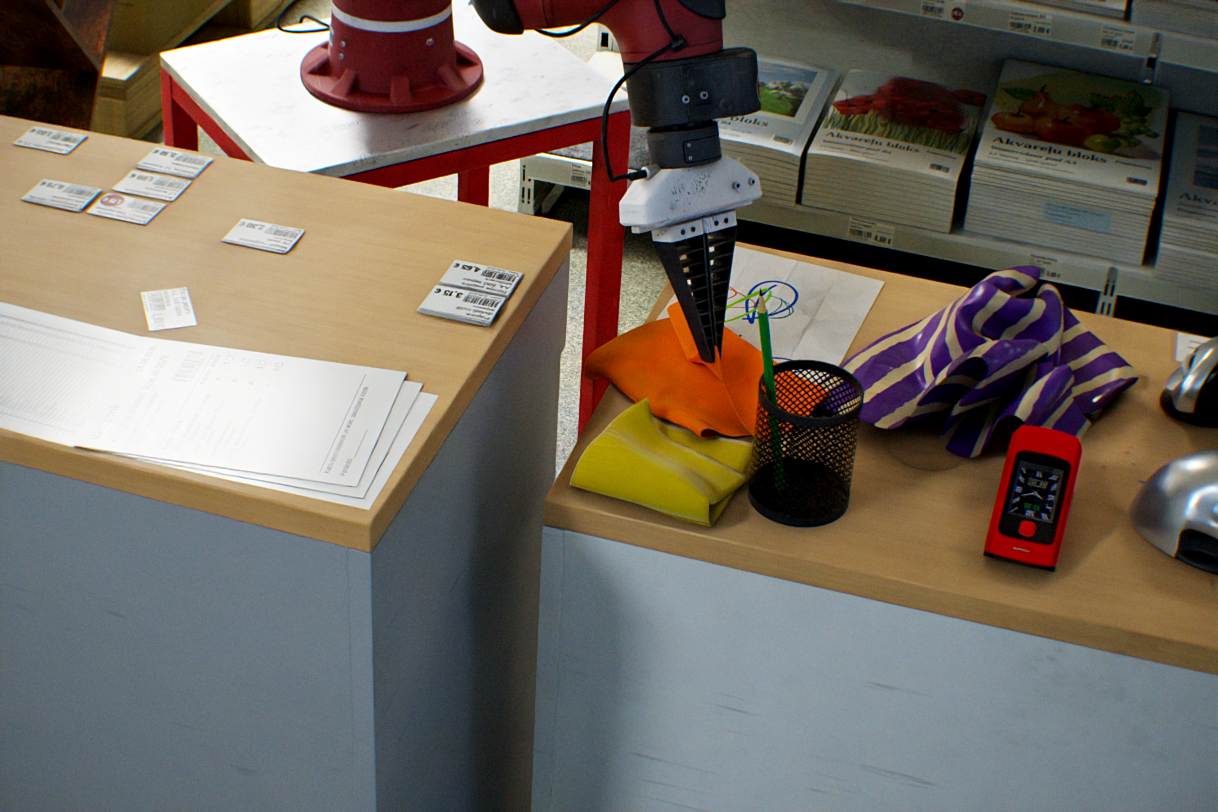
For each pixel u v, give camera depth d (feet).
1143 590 5.097
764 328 5.120
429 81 7.600
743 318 6.071
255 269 5.525
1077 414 5.611
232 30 13.776
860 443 5.573
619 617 5.424
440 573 5.241
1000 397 5.650
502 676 6.080
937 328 5.974
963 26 12.009
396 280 5.513
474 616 5.641
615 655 5.496
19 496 4.931
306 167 7.121
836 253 11.796
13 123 6.181
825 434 5.600
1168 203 10.796
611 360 5.835
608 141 7.754
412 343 5.259
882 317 6.122
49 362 5.101
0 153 6.016
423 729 5.373
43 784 5.474
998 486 5.439
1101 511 5.367
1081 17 10.473
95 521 4.894
